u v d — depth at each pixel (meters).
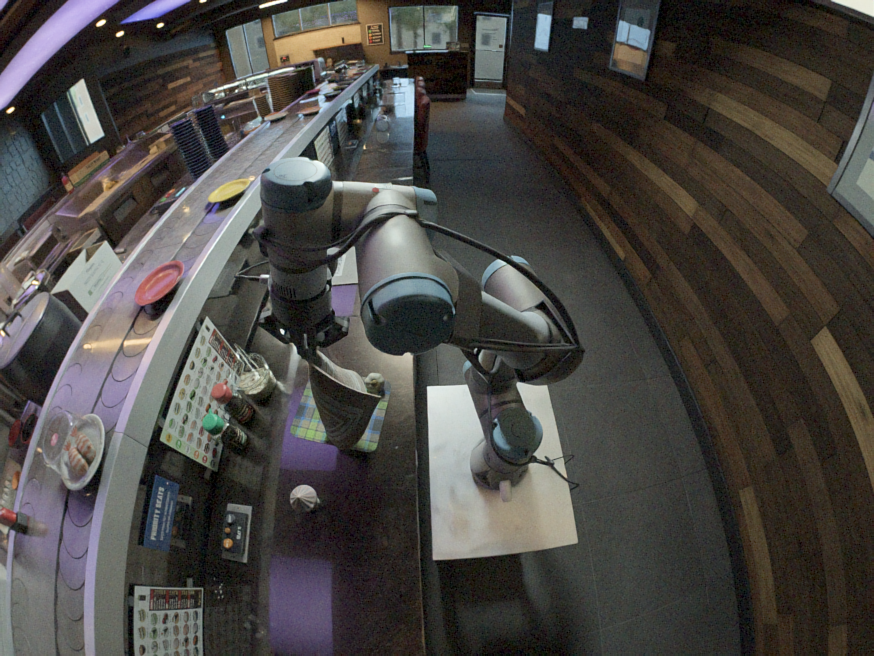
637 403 1.536
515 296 0.381
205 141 1.487
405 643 0.451
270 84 1.975
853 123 0.295
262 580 0.510
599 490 1.274
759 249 0.938
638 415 1.493
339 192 0.253
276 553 0.552
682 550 1.040
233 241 0.777
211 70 4.945
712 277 1.265
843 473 0.480
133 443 0.396
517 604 0.997
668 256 1.598
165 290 0.565
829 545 0.441
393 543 0.583
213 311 0.718
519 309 0.371
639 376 1.639
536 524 0.582
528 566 1.094
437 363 1.717
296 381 0.822
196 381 0.622
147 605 0.301
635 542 1.105
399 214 0.244
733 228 1.072
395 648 0.443
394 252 0.211
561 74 2.420
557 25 2.166
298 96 2.131
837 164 0.437
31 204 2.485
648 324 1.849
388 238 0.221
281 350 0.885
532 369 0.331
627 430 1.446
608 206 2.190
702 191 1.223
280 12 4.585
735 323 1.134
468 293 0.237
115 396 0.421
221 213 0.796
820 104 0.400
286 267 0.284
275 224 0.243
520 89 3.623
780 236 0.805
